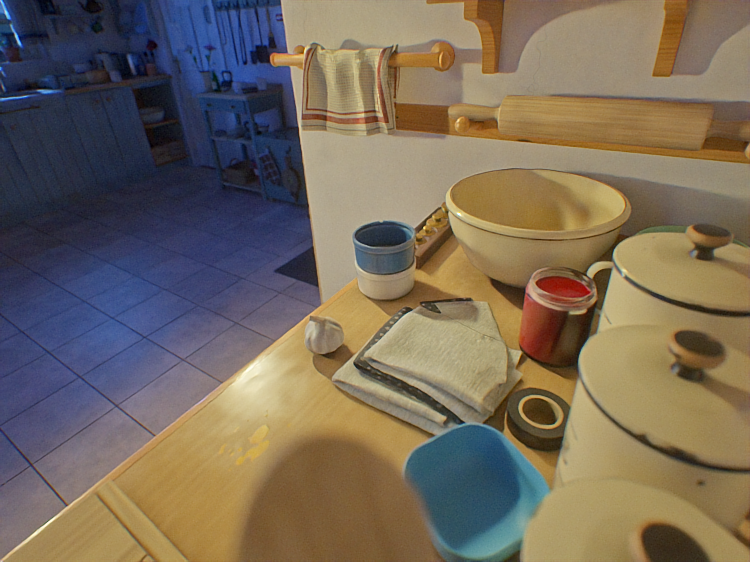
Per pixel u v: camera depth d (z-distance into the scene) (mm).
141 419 1627
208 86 3364
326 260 1193
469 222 569
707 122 538
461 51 741
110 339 2058
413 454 364
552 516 218
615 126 593
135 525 349
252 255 2709
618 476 267
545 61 675
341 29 850
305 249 2736
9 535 1277
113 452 1507
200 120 4177
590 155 699
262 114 3615
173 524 368
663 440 236
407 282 628
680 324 330
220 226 3123
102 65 3916
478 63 734
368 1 793
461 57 745
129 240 3008
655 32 586
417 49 783
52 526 352
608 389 266
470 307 599
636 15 589
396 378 471
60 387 1799
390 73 784
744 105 568
